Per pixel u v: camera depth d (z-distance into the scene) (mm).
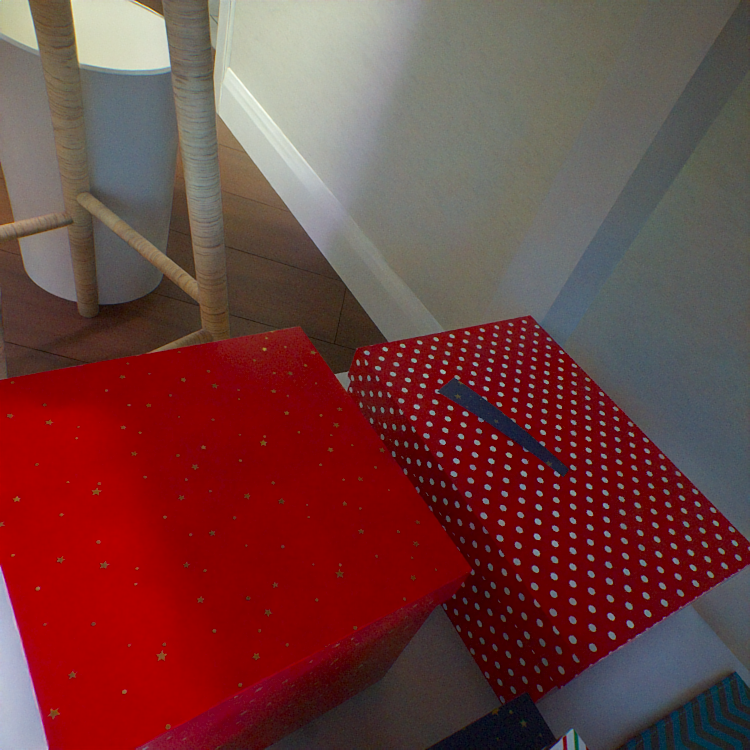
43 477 315
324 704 409
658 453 552
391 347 548
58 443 330
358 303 1180
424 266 1024
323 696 390
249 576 309
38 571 284
